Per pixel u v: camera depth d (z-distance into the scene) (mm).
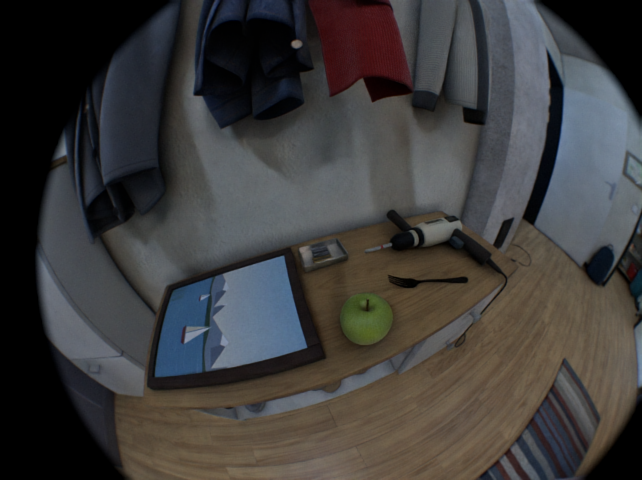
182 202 293
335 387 514
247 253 460
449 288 364
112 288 189
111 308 168
